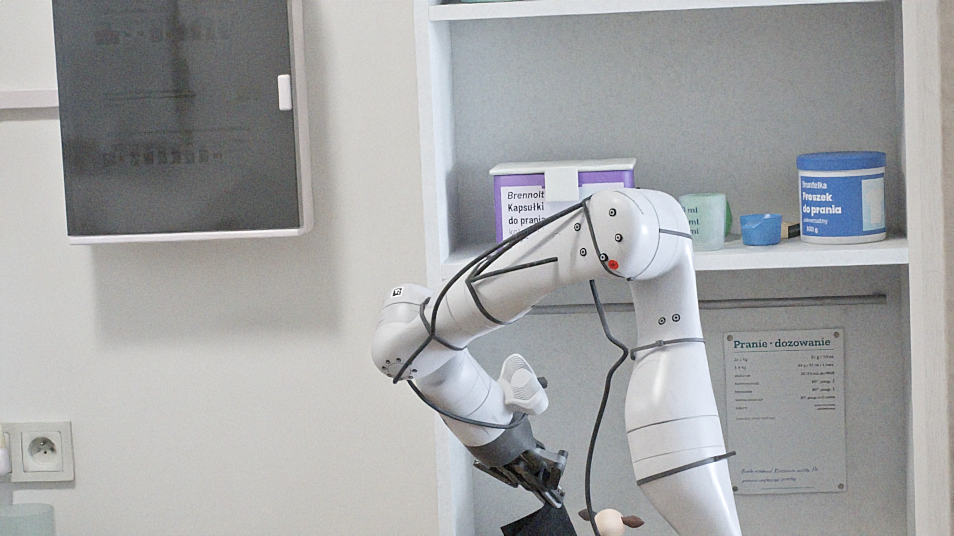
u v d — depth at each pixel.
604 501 3.031
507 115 2.984
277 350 3.062
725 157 2.961
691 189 2.970
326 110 3.016
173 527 3.106
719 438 2.258
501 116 2.985
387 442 3.061
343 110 3.014
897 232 2.902
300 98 2.962
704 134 2.960
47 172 3.065
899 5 2.817
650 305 2.320
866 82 2.931
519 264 2.350
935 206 0.850
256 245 3.047
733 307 2.942
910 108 0.990
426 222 2.787
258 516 3.092
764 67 2.942
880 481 2.990
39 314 3.090
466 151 2.995
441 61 2.869
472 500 3.041
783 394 2.986
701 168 2.966
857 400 2.980
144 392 3.088
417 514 3.068
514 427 2.574
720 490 2.237
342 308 3.045
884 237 2.822
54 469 3.104
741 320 2.984
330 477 3.075
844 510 2.999
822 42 2.930
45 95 3.037
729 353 2.987
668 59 2.953
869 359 2.972
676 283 2.306
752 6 2.934
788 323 2.978
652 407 2.246
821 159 2.790
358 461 3.068
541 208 2.833
